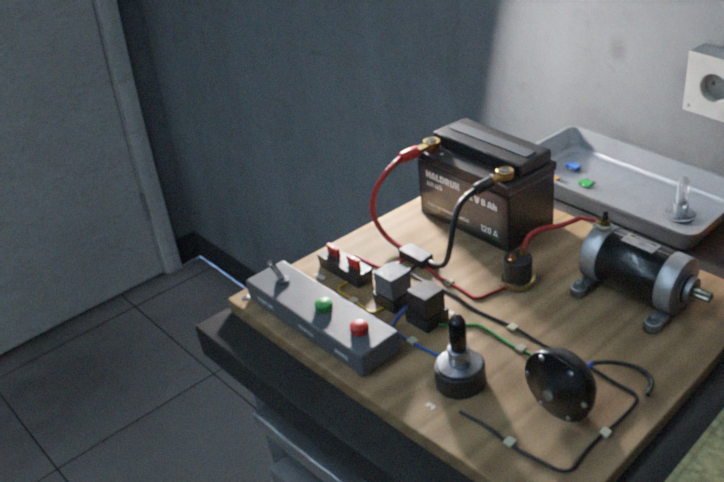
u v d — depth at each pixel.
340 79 1.540
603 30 1.120
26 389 1.807
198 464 1.677
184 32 1.857
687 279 0.790
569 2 1.134
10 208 1.809
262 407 0.791
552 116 1.247
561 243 0.920
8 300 1.873
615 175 1.114
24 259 1.882
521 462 0.630
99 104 1.936
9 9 1.652
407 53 1.388
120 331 2.039
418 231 0.922
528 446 0.646
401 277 0.777
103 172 2.009
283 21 1.578
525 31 1.206
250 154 1.897
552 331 0.779
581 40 1.150
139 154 2.074
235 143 1.923
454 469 0.640
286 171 1.821
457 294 0.821
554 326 0.786
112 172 2.033
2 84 1.696
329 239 1.830
